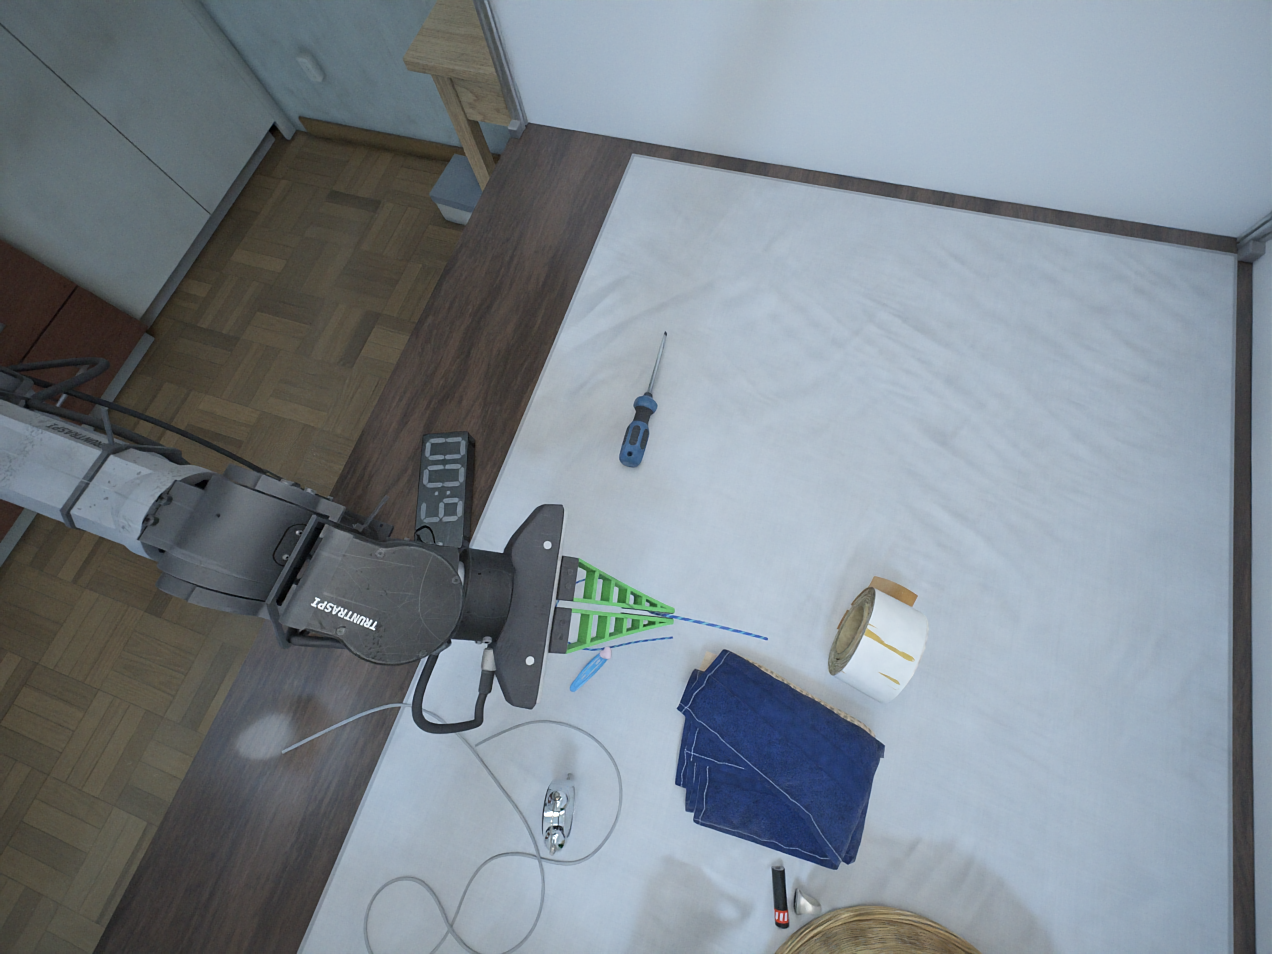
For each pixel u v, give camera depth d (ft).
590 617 1.235
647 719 1.918
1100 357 2.196
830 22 2.034
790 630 1.970
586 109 2.709
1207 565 1.919
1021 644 1.890
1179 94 1.916
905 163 2.451
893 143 2.383
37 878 4.556
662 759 1.874
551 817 1.605
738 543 2.087
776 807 1.694
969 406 2.179
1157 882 1.655
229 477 0.882
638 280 2.513
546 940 1.741
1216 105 1.914
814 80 2.242
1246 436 2.051
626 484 2.202
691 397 2.300
